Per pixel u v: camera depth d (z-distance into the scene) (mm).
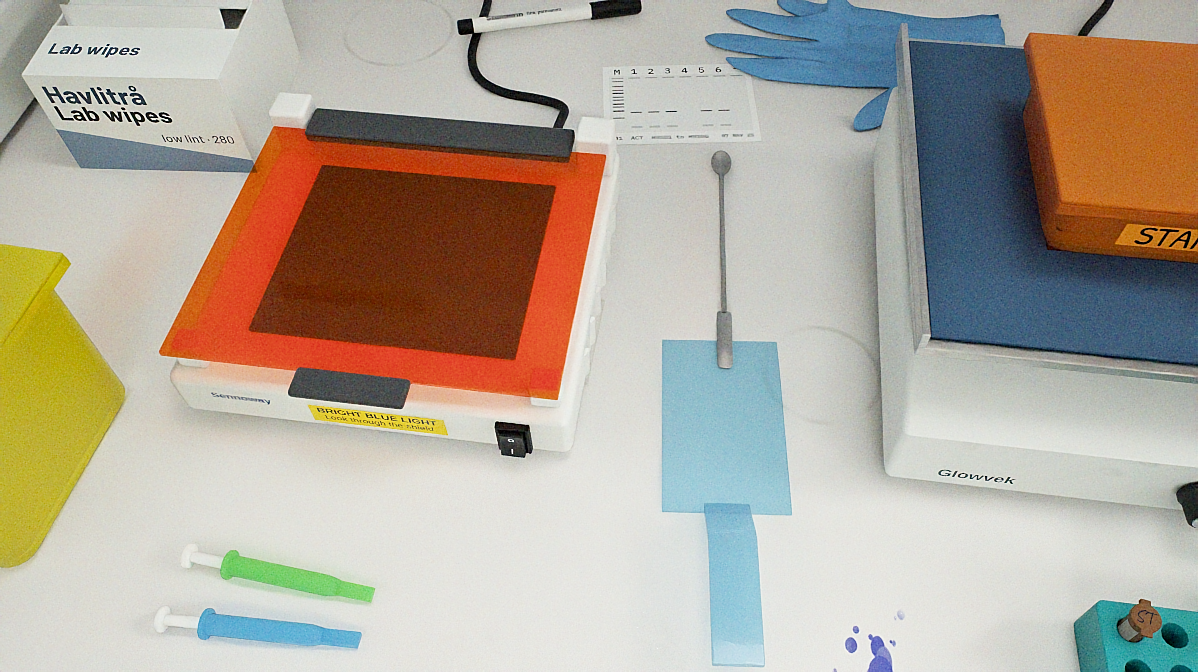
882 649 451
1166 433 452
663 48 722
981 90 530
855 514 493
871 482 503
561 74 706
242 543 489
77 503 505
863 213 618
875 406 531
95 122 621
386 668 450
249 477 512
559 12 729
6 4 650
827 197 627
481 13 742
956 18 730
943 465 481
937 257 458
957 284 448
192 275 597
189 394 514
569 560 481
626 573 476
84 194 641
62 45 609
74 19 618
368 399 466
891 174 561
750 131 665
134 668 453
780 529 488
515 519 495
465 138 574
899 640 454
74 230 622
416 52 725
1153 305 439
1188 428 451
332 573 479
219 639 460
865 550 481
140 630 463
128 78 589
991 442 459
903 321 488
